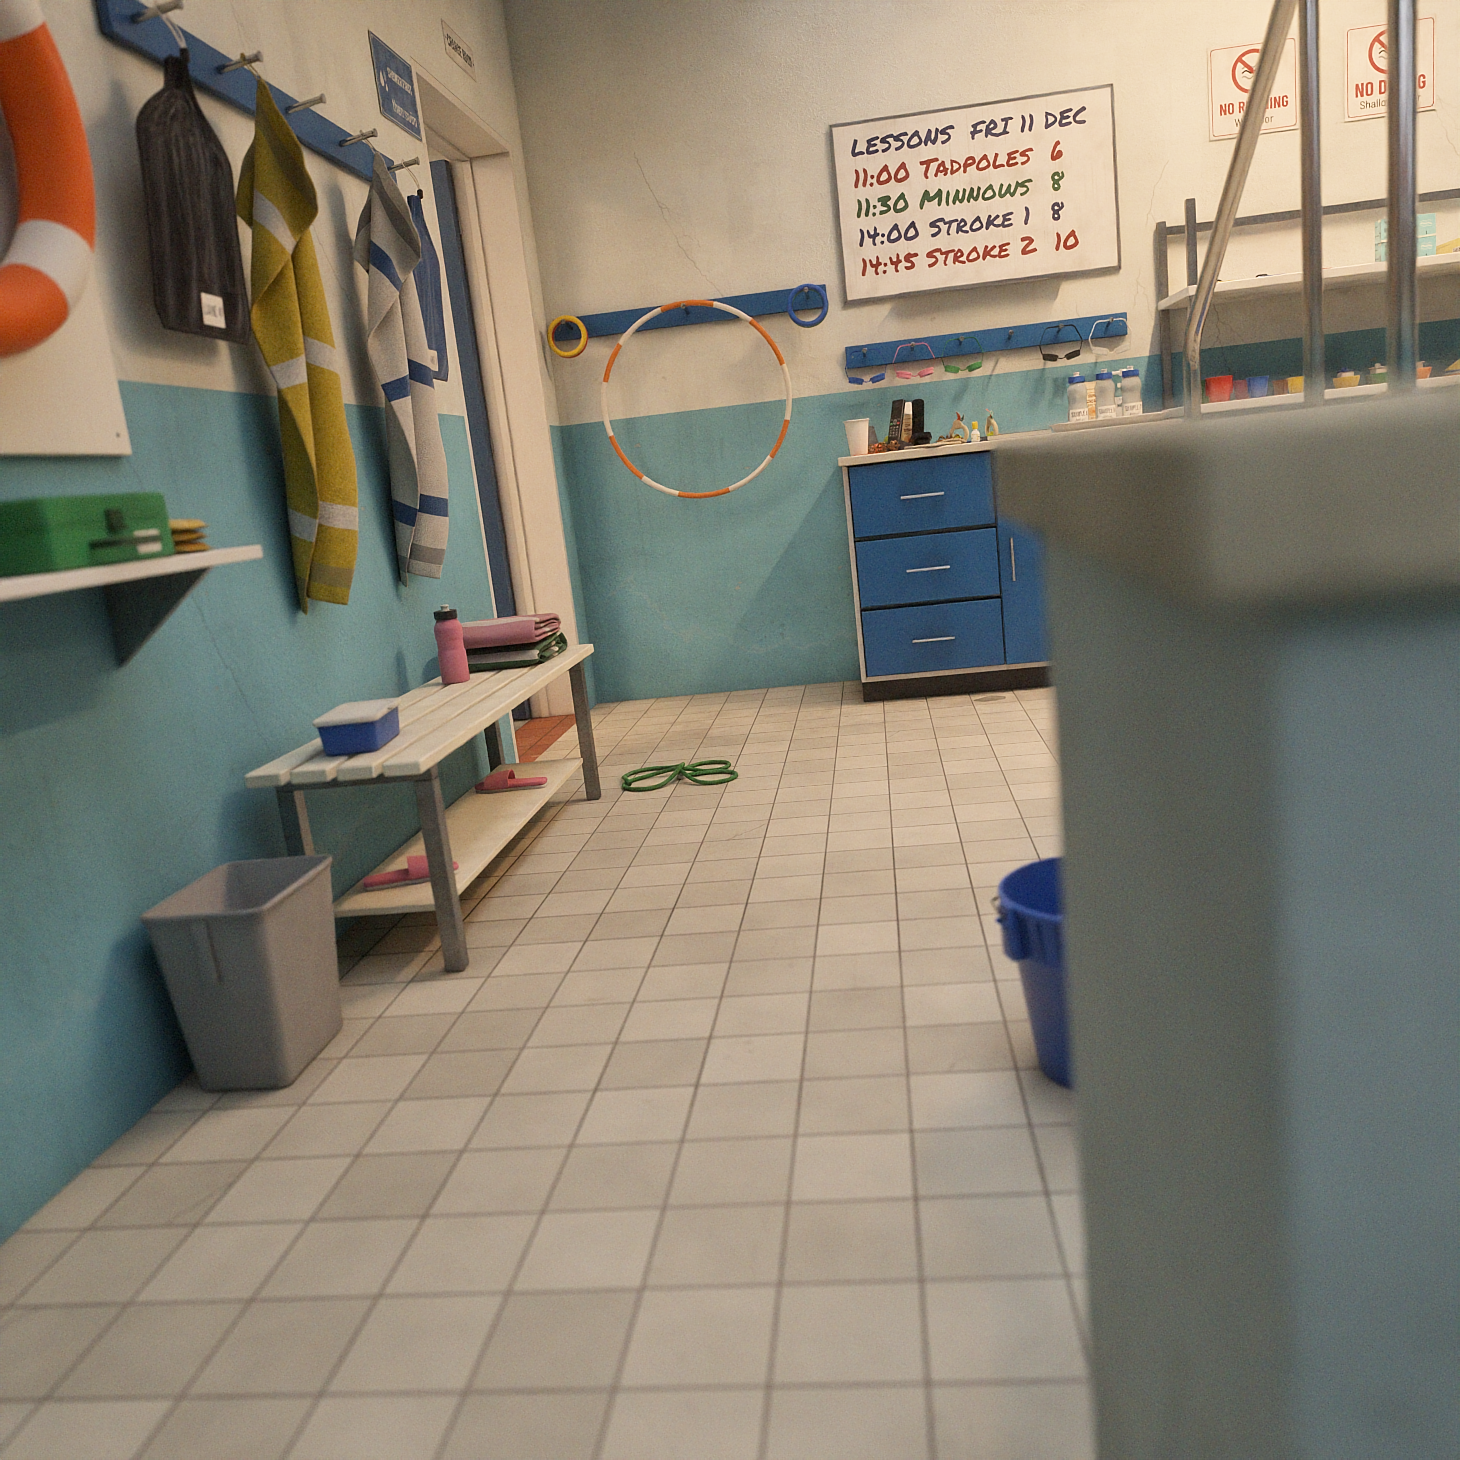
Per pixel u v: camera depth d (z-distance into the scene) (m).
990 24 4.358
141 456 2.022
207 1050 1.907
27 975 1.660
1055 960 1.588
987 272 4.520
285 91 2.666
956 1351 1.199
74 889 1.768
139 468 2.014
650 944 2.345
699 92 4.506
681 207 4.598
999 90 4.400
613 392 4.769
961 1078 1.717
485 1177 1.602
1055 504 0.529
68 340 1.830
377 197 2.852
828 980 2.091
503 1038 2.008
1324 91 4.294
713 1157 1.588
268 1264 1.466
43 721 1.734
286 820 2.285
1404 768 0.332
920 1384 1.162
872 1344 1.221
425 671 3.189
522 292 4.530
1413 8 1.612
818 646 4.898
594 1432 1.148
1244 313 4.474
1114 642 0.557
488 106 4.208
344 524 2.491
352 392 2.882
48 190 1.691
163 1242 1.536
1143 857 0.533
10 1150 1.602
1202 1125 0.464
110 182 2.002
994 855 2.631
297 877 2.092
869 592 4.291
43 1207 1.650
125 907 1.880
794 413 4.715
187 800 2.069
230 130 2.411
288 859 2.089
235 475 2.317
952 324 4.586
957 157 4.447
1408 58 1.624
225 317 2.205
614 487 4.847
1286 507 0.297
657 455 4.803
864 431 4.246
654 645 4.966
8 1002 1.620
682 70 4.496
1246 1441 0.437
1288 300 4.449
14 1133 1.611
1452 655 0.324
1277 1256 0.377
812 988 2.066
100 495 1.578
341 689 2.689
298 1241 1.506
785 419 4.627
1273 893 0.349
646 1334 1.272
